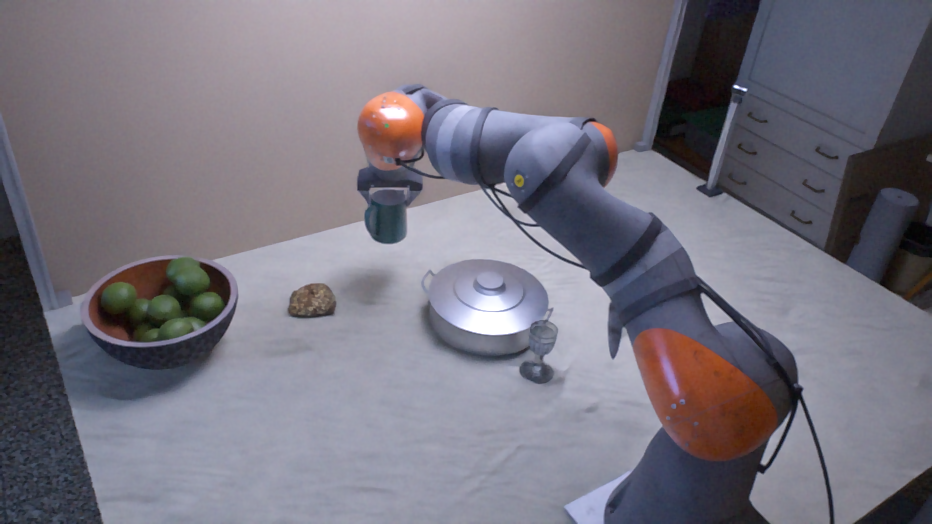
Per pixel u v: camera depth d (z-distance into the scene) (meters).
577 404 1.556
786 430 1.074
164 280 1.648
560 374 1.626
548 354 1.677
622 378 1.631
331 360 1.608
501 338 1.622
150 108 1.588
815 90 3.306
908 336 1.831
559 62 2.170
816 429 1.551
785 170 3.525
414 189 1.618
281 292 1.785
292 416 1.471
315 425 1.456
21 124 1.467
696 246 2.093
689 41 4.425
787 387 1.037
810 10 3.239
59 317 1.655
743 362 1.021
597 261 1.109
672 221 2.195
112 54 1.492
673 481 1.153
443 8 1.859
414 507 1.320
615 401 1.572
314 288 1.738
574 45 2.168
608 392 1.592
